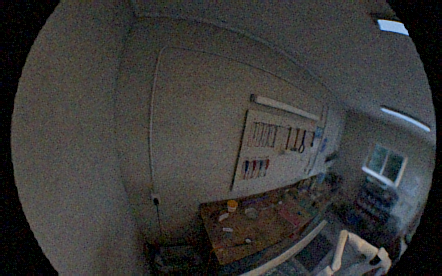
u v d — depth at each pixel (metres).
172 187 0.990
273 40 0.820
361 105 1.322
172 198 1.021
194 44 0.717
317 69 1.048
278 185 1.557
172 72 0.735
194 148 0.962
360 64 0.481
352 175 1.869
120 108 0.663
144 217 0.967
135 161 0.808
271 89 1.058
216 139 1.008
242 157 1.117
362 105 1.291
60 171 0.153
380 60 0.237
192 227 1.234
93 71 0.309
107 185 0.532
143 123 0.763
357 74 0.644
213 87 0.873
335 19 0.266
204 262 1.116
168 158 0.906
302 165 1.605
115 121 0.670
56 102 0.124
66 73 0.136
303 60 0.991
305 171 1.735
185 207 1.105
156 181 0.919
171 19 0.579
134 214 0.915
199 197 1.125
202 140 0.967
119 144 0.724
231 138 1.056
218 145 1.031
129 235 0.658
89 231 0.219
